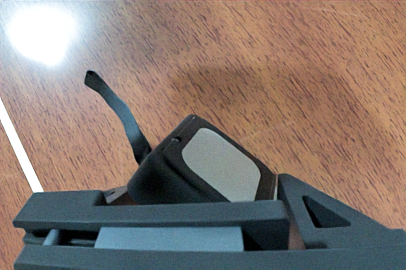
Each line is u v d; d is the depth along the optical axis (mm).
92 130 344
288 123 266
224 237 68
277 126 270
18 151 382
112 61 343
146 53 328
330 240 78
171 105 312
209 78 299
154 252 68
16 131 387
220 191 108
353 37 248
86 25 362
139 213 82
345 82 249
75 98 357
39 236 102
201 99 300
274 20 279
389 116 231
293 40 270
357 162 239
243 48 289
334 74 253
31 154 374
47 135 368
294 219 92
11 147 388
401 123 226
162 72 319
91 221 86
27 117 382
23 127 383
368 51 242
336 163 246
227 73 293
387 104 232
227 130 288
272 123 272
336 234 79
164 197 110
